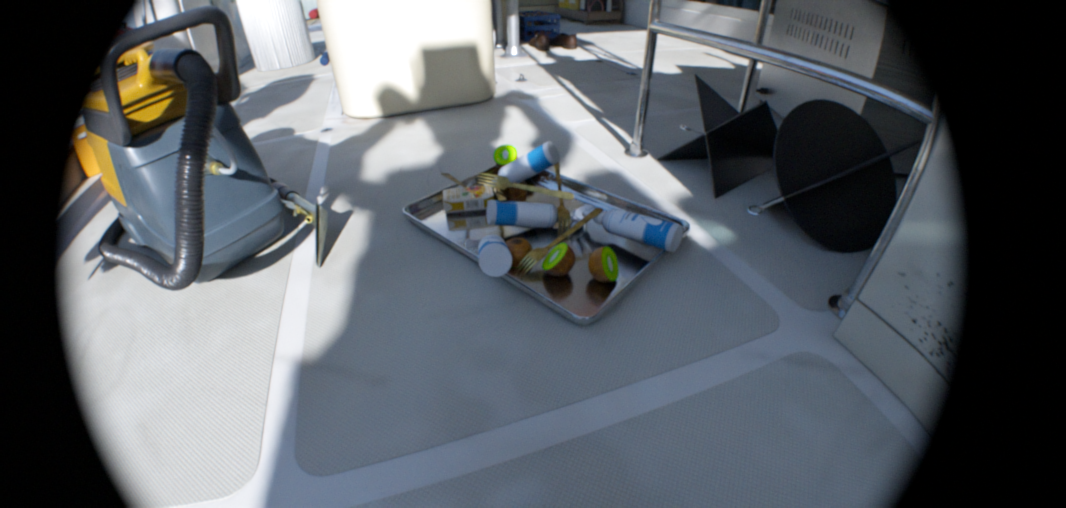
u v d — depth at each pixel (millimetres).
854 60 804
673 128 1144
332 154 1083
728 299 576
